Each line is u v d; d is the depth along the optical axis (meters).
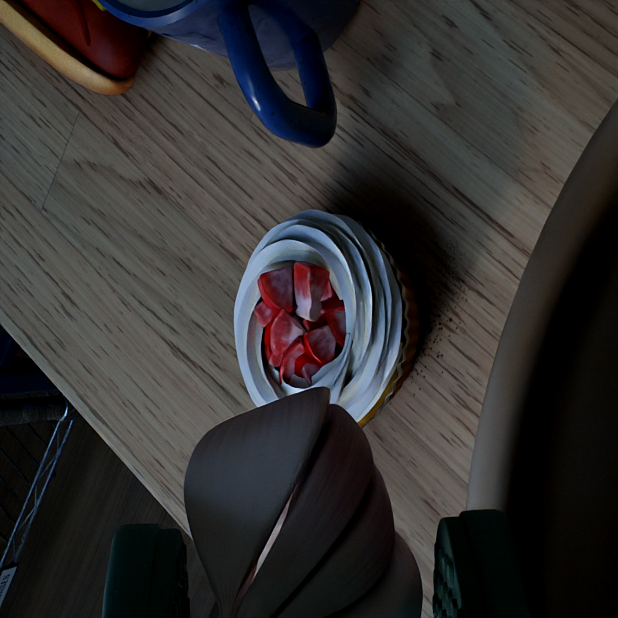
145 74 0.476
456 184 0.409
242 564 0.173
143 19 0.362
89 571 1.621
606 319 0.288
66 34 0.459
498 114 0.401
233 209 0.455
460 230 0.408
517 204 0.398
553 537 0.294
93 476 1.618
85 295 0.491
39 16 0.468
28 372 1.297
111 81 0.455
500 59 0.401
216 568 0.173
